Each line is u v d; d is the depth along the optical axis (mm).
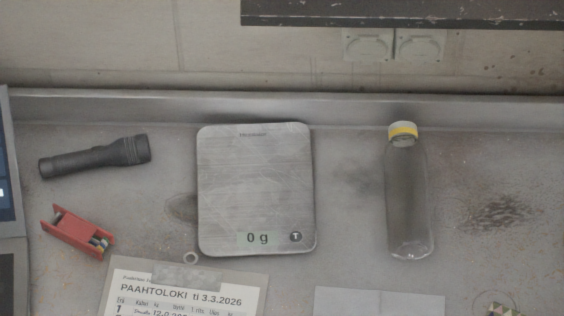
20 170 2253
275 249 2160
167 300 2136
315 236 2170
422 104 2228
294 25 1767
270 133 2260
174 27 2121
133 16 2101
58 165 2224
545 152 2258
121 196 2228
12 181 2139
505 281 2150
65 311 2134
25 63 2209
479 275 2155
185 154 2264
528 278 2152
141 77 2233
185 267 2164
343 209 2213
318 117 2267
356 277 2156
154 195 2228
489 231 2191
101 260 2168
